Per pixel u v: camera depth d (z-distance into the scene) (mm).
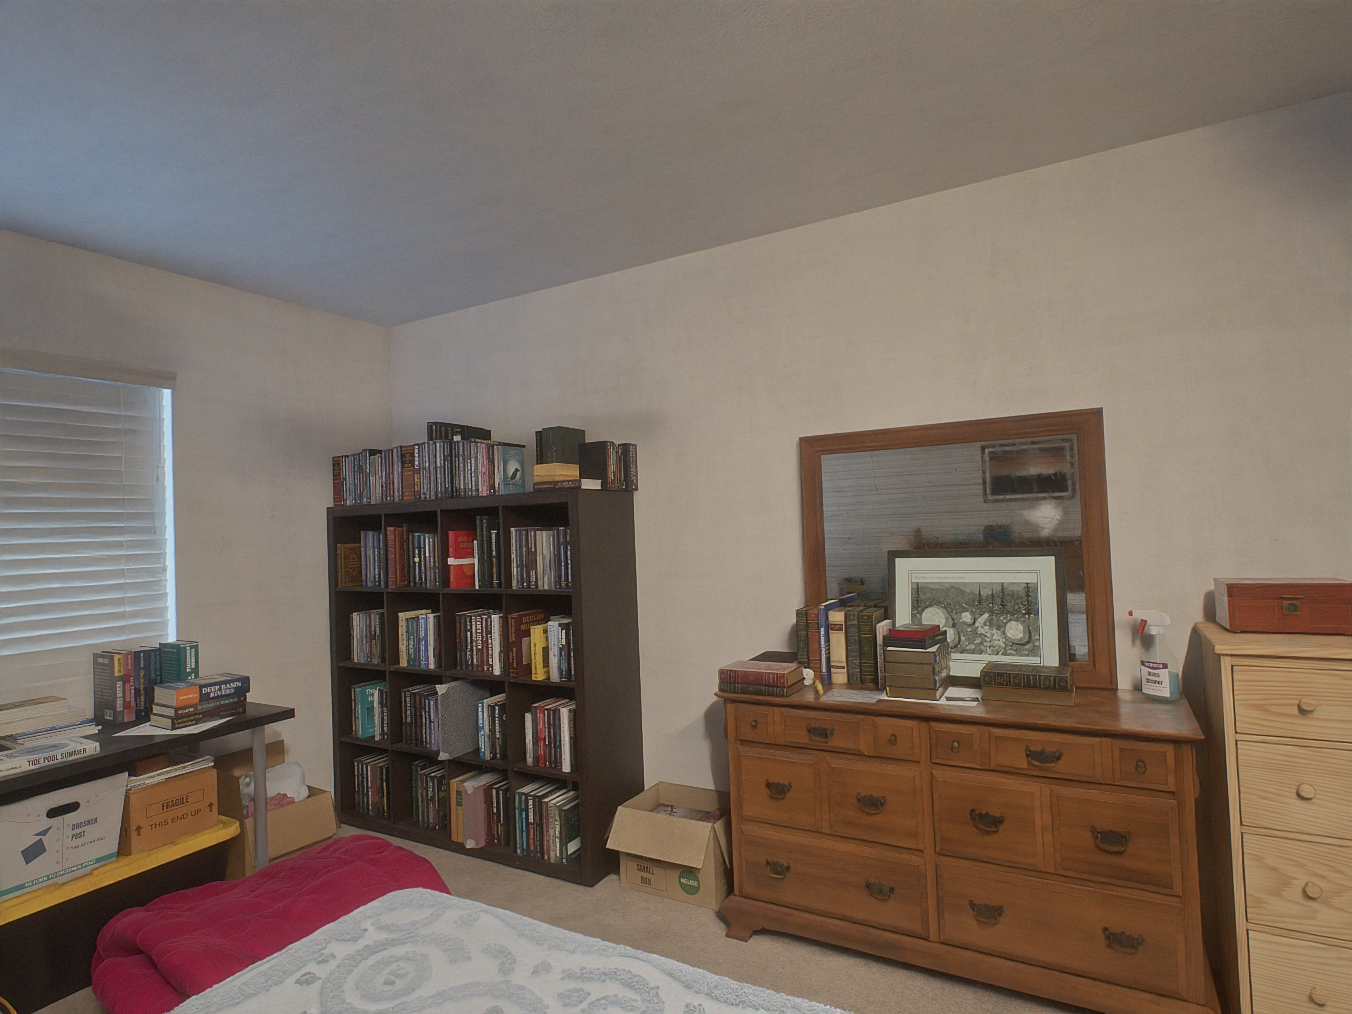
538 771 2894
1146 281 2244
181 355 3025
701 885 2600
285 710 2669
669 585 3071
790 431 2809
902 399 2602
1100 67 1862
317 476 3528
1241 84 1962
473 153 2163
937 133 2153
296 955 1266
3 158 2089
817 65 1808
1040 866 1961
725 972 2218
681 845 2578
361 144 2089
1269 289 2097
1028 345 2404
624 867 2761
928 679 2195
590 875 2763
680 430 3047
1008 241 2434
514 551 2994
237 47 1659
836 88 1908
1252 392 2116
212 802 2602
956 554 2463
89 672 2739
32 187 2262
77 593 2719
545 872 2867
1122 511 2273
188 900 2377
